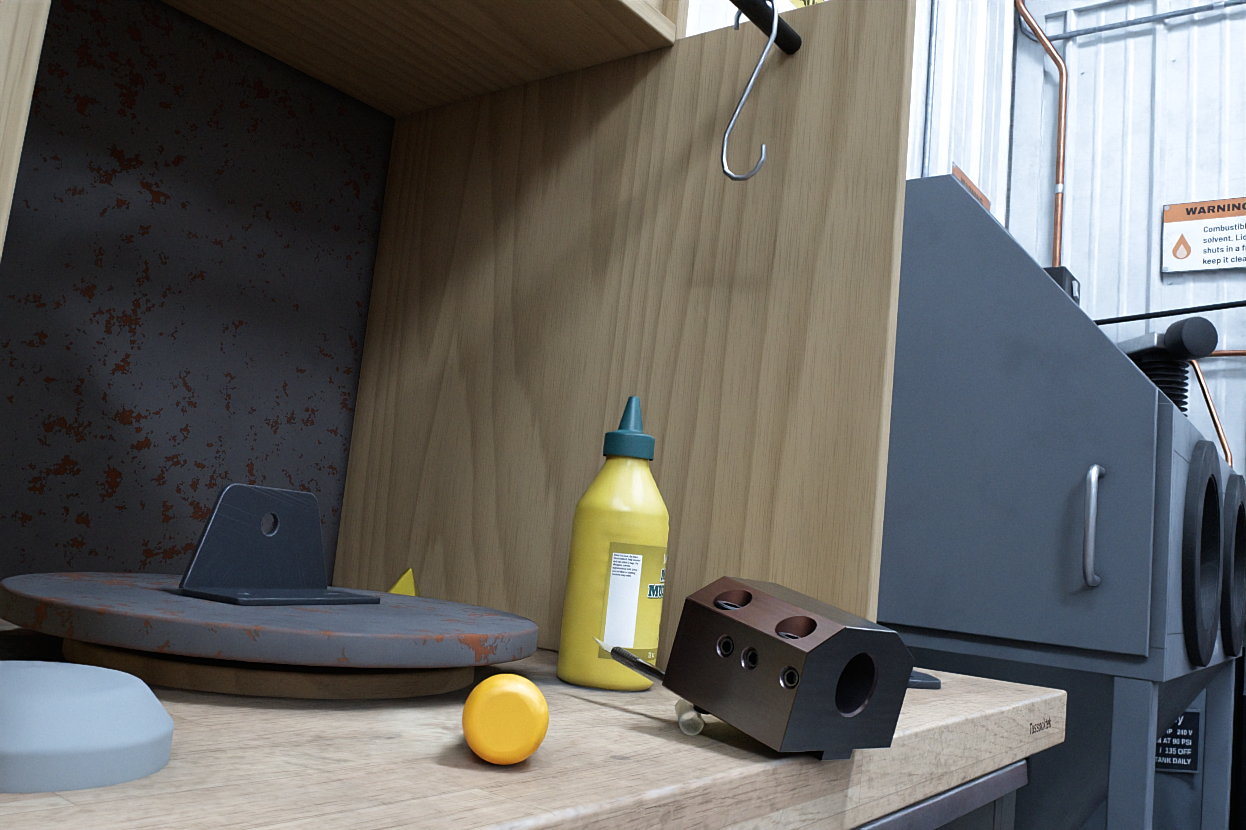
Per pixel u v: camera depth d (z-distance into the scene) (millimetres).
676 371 765
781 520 692
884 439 662
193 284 850
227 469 877
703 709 494
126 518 805
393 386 959
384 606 619
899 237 682
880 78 700
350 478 975
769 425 709
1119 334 2583
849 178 703
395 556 919
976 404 1208
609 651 571
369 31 845
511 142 916
